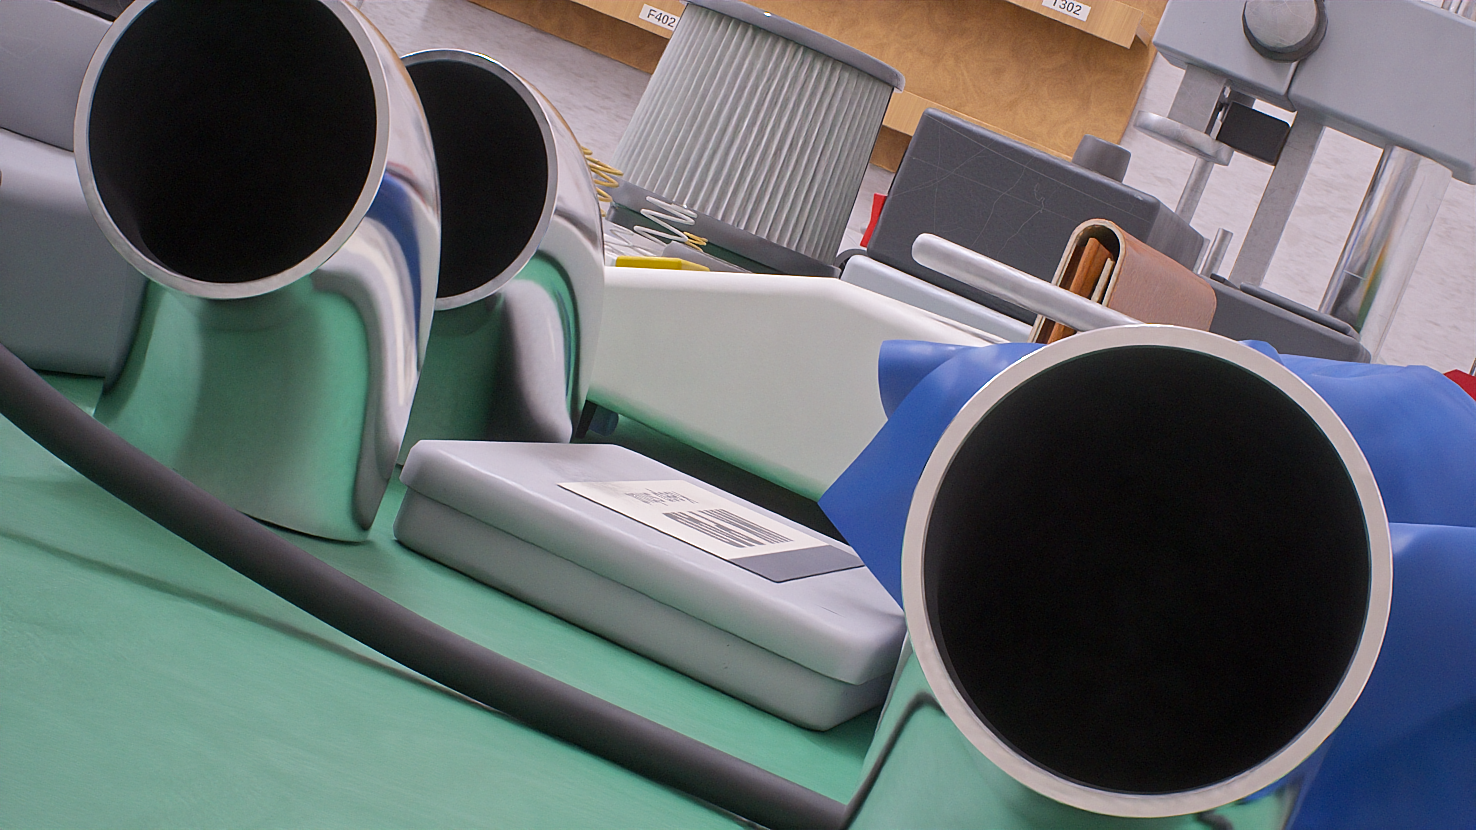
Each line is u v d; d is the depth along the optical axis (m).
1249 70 1.627
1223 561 0.294
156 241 0.402
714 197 1.532
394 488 0.475
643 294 0.646
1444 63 1.597
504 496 0.416
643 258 0.669
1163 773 0.311
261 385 0.383
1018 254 1.447
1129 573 0.301
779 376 0.637
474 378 0.492
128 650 0.290
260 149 0.406
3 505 0.333
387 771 0.286
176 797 0.246
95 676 0.274
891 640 0.424
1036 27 3.160
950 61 3.184
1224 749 0.304
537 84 3.333
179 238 0.408
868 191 3.220
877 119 1.576
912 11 3.199
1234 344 0.249
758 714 0.406
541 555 0.416
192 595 0.329
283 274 0.358
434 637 0.333
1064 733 0.314
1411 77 1.602
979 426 0.256
